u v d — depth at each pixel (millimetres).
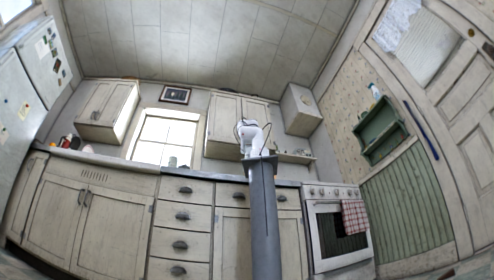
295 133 2482
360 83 1523
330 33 1814
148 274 831
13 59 565
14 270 384
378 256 1059
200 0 1631
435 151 677
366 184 1380
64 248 737
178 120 2357
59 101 1791
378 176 1243
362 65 1473
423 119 791
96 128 1589
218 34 1983
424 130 783
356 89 1590
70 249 745
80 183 977
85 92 2140
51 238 728
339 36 1795
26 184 810
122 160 1111
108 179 1072
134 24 1774
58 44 1032
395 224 970
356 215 1174
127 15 1662
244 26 1891
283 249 1079
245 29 1922
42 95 990
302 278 982
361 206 1225
